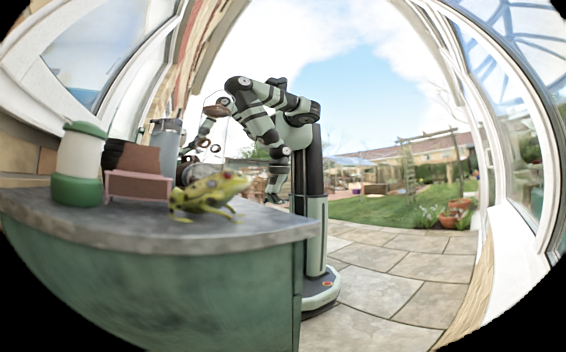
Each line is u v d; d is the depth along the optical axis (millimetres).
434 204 2343
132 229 97
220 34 3160
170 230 124
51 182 67
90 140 133
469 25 204
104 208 124
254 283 131
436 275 429
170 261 100
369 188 5307
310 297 374
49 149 106
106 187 153
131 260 75
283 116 700
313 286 469
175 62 1161
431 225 1351
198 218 190
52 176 71
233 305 97
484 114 630
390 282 530
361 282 609
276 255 166
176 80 1510
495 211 385
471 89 701
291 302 135
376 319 201
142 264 80
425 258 705
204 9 884
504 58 153
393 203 3223
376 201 3787
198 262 115
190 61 1917
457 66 706
